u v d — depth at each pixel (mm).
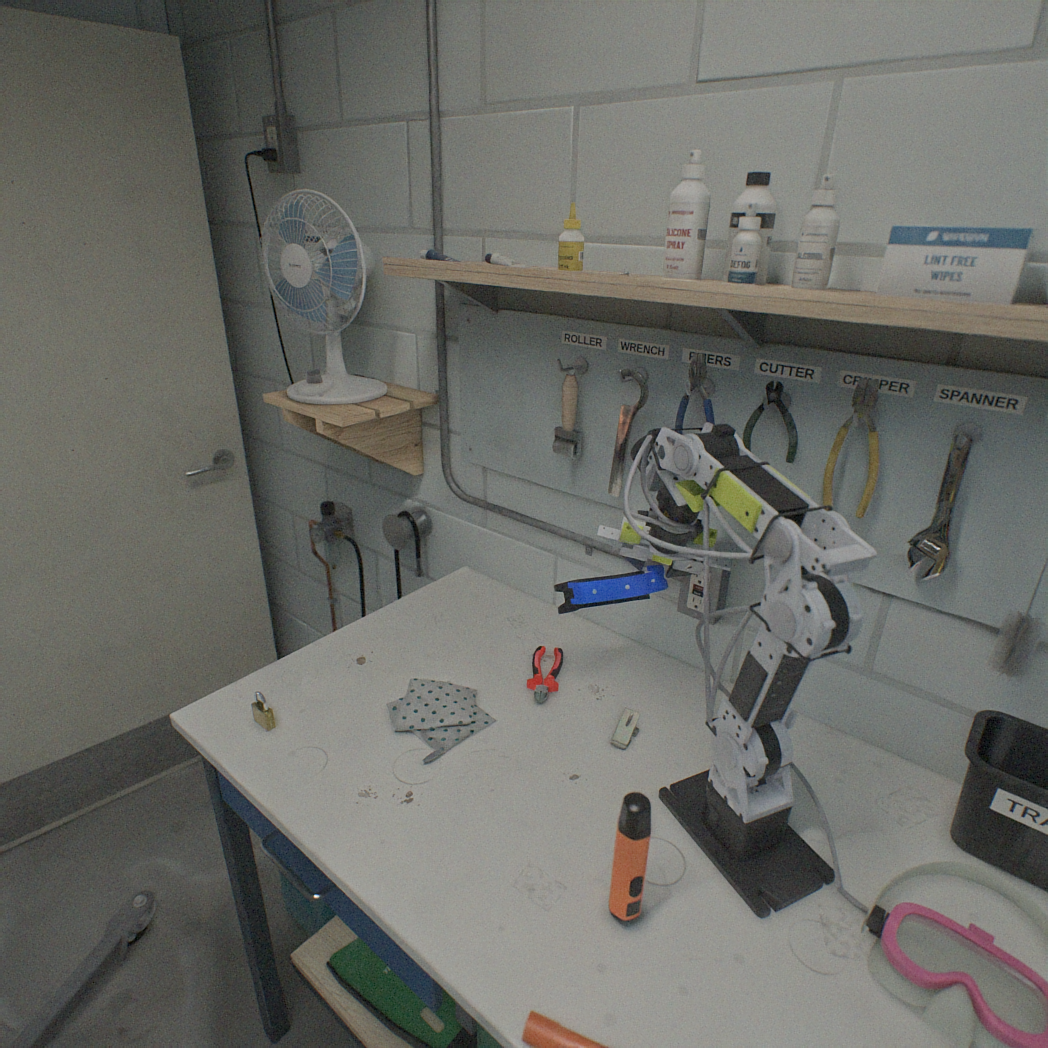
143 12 1667
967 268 688
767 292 782
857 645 1050
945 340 855
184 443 1866
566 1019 698
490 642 1314
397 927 784
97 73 1495
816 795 979
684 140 986
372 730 1083
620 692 1183
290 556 2167
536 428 1313
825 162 881
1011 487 842
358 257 1371
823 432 968
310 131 1497
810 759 1044
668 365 1092
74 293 1592
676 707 1149
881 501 946
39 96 1443
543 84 1102
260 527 2240
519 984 729
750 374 1011
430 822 921
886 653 1024
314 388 1374
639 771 1014
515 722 1107
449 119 1243
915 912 760
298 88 1478
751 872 848
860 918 806
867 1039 687
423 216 1356
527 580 1485
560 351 1221
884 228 860
